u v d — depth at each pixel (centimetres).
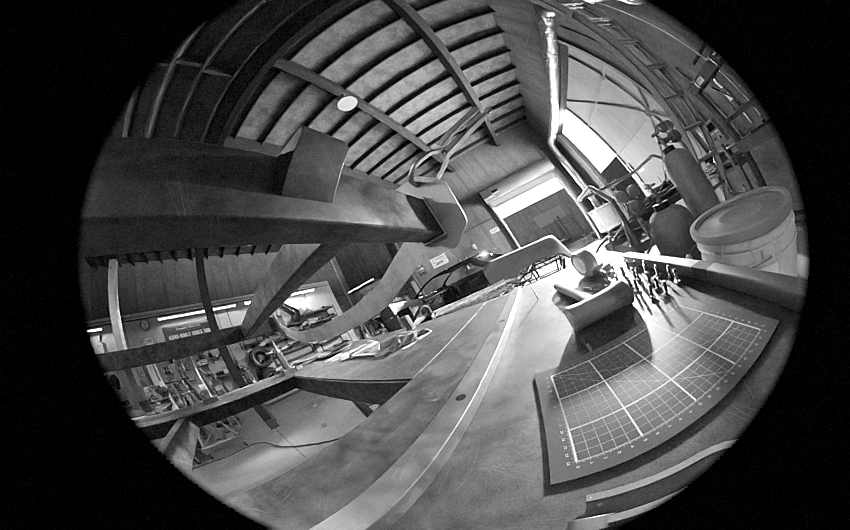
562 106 372.4
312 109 311.0
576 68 202.8
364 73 263.3
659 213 45.8
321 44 141.4
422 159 37.6
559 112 404.2
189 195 6.1
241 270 657.9
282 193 13.7
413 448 11.9
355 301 1162.9
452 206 41.0
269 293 35.6
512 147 732.5
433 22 160.3
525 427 12.2
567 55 173.5
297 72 165.5
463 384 23.8
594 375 14.5
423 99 430.3
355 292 1164.8
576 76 229.6
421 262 45.1
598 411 9.4
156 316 132.2
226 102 74.2
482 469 8.0
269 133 292.3
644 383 8.9
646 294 22.6
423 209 39.4
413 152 680.6
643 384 8.8
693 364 6.0
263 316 45.0
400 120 488.8
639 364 11.5
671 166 40.1
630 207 52.5
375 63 250.7
